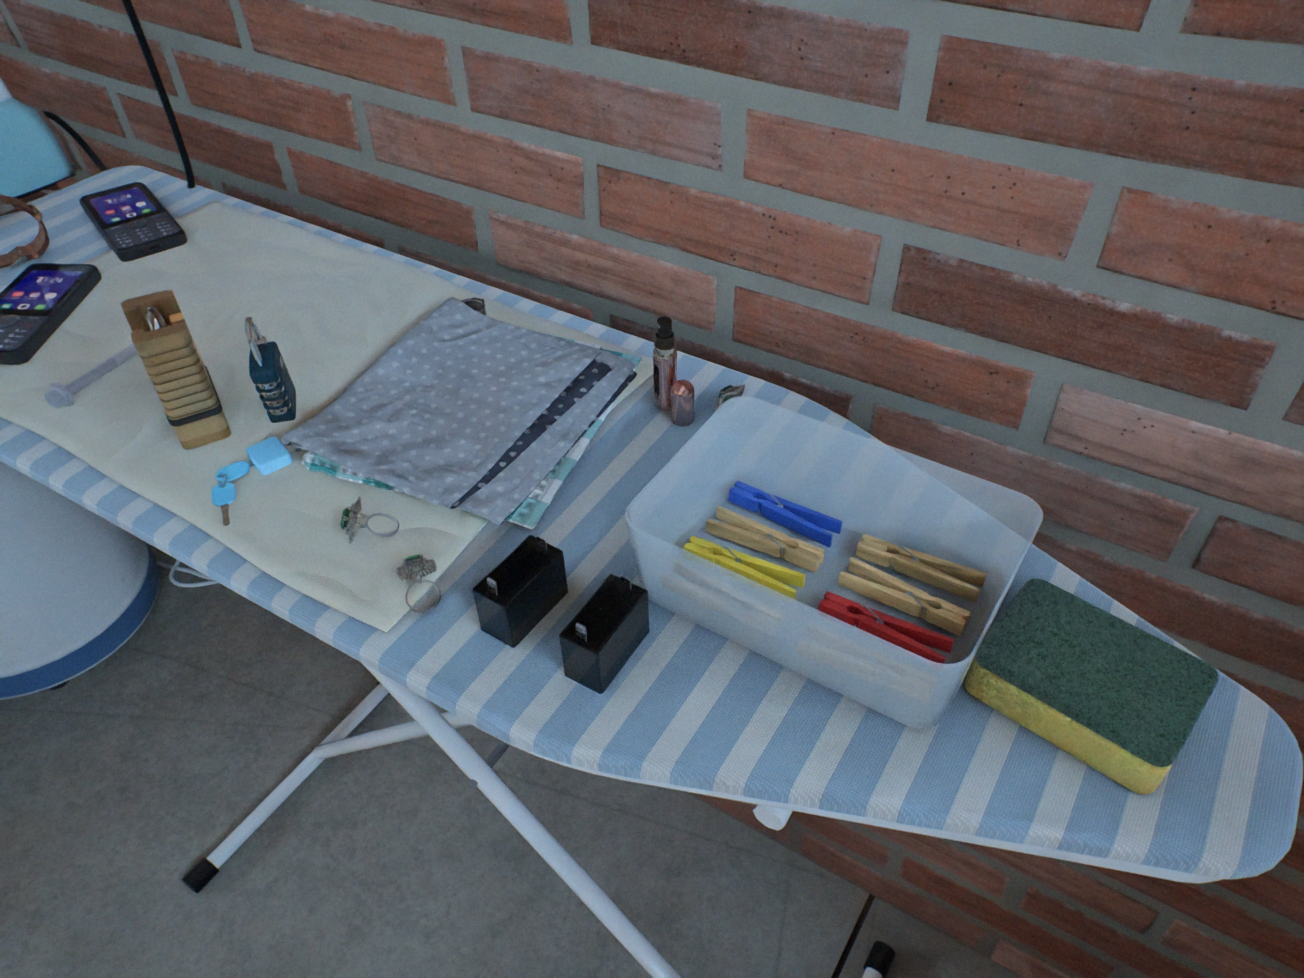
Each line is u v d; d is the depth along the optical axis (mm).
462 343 736
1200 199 585
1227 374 635
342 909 1310
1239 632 751
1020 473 768
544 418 670
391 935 1284
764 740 503
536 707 520
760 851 1355
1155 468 703
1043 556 591
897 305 733
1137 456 705
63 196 951
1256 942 956
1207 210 584
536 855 1357
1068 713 477
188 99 1052
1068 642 503
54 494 1423
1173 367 651
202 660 1611
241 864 1358
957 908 1215
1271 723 506
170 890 1335
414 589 577
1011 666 492
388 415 676
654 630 555
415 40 831
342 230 1044
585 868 1343
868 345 771
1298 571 693
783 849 1357
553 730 509
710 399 708
